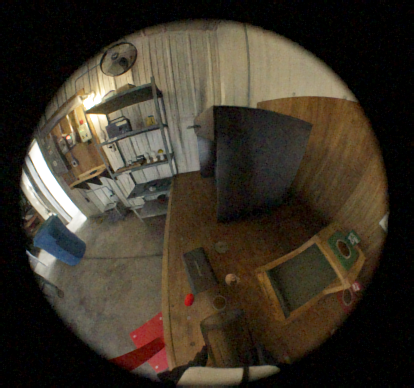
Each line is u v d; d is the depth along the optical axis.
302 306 0.101
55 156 0.599
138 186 1.347
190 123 1.056
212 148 0.465
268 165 0.212
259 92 0.391
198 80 0.731
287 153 0.196
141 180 1.412
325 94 0.116
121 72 0.382
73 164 0.826
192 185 0.519
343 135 0.122
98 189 1.296
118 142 0.968
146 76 0.587
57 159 0.640
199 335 0.113
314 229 0.251
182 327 0.125
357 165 0.109
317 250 0.164
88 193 1.274
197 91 0.819
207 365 0.062
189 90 0.799
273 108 0.341
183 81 0.717
